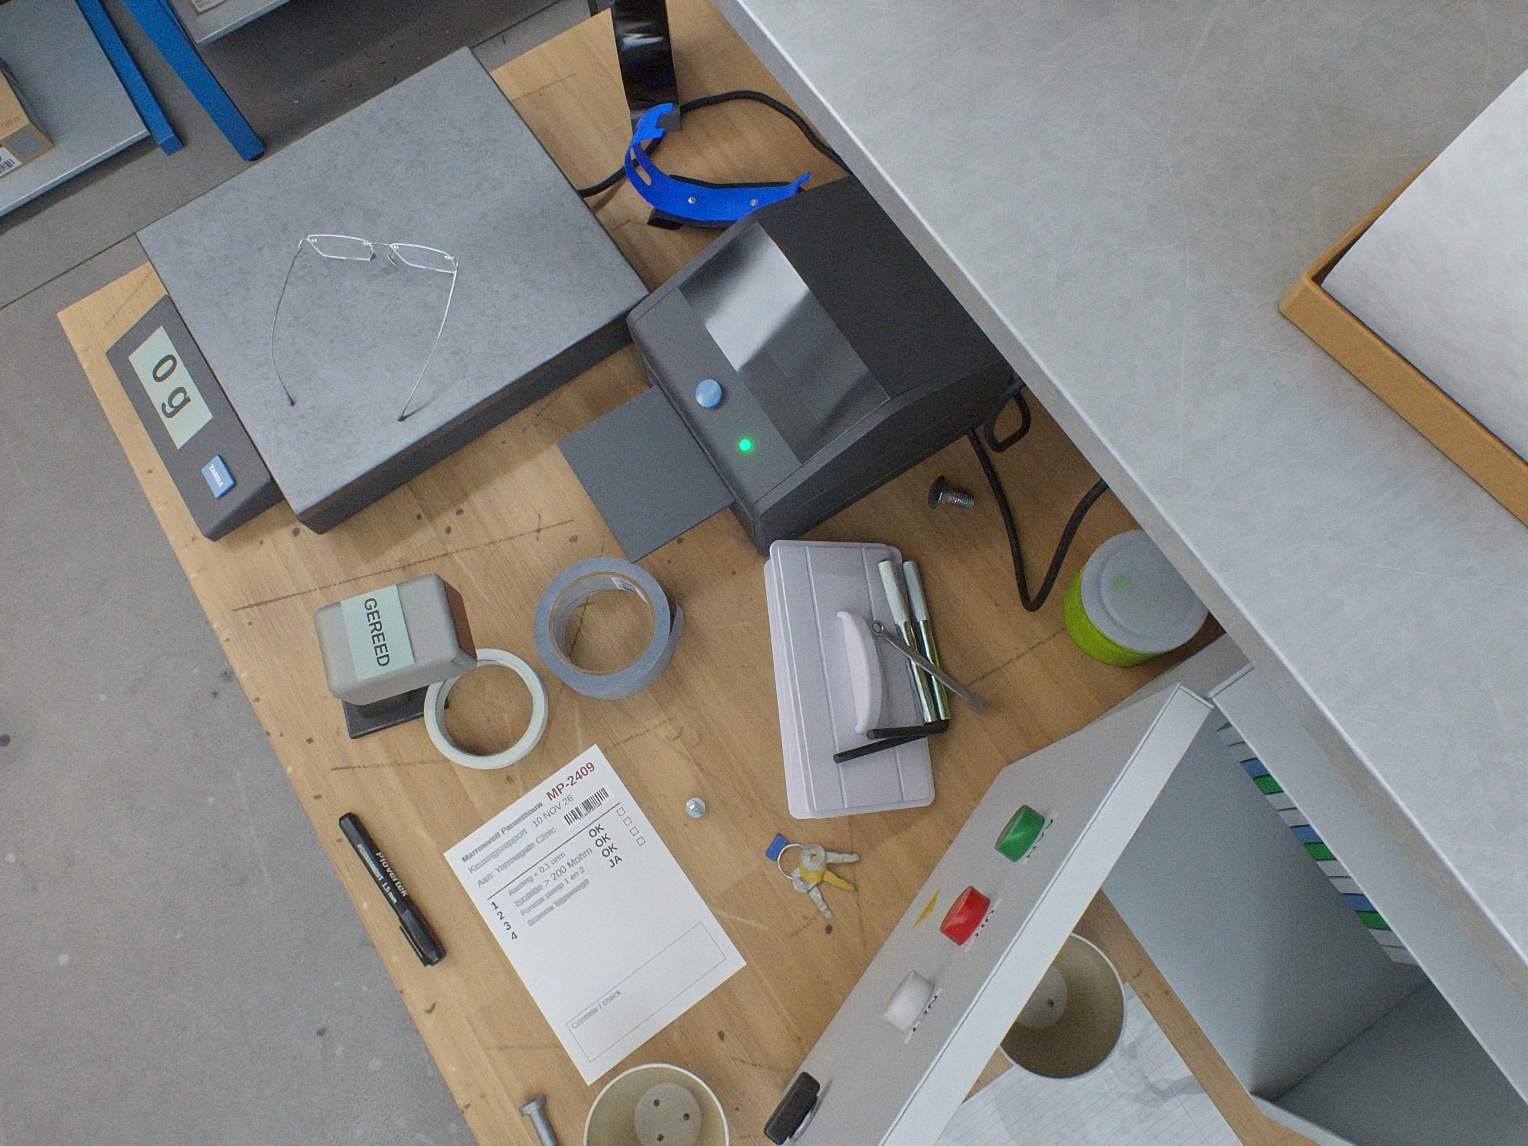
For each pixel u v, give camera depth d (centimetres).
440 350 87.0
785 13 41.5
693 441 84.5
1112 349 36.9
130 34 220.4
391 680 71.7
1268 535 34.8
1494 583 34.1
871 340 76.1
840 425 84.9
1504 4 40.6
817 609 81.7
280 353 87.4
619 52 90.9
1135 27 40.8
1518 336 28.8
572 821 82.7
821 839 81.8
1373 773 32.6
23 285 203.6
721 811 82.7
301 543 90.3
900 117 39.9
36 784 175.6
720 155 99.9
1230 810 81.1
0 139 198.1
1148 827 80.9
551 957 79.9
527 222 90.2
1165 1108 75.6
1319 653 33.6
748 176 99.2
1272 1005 77.0
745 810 82.7
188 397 90.0
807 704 78.6
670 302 80.6
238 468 87.8
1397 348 33.4
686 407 79.8
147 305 97.5
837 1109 52.4
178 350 91.0
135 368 92.1
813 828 82.1
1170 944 78.5
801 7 41.6
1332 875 69.9
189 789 174.5
